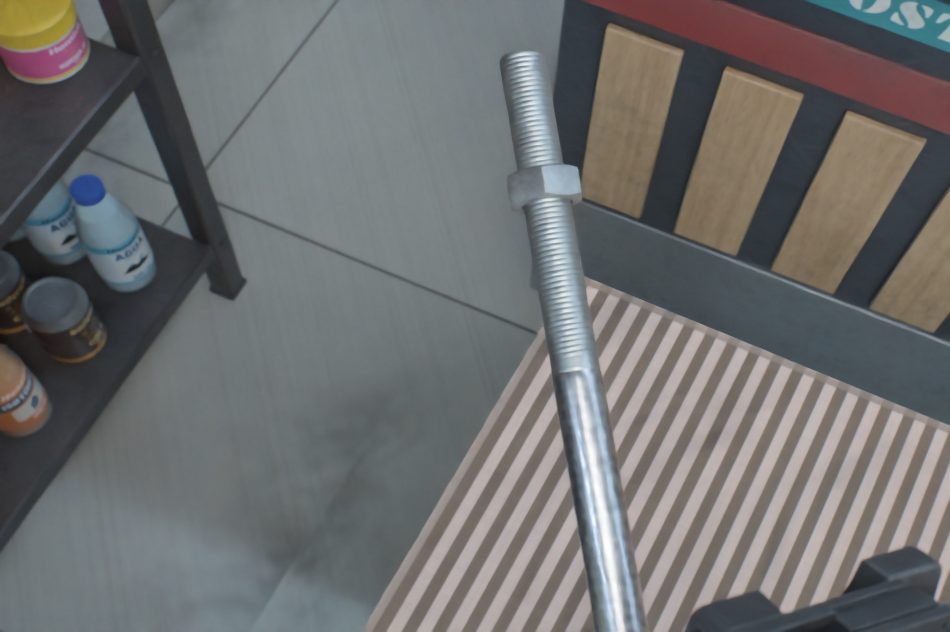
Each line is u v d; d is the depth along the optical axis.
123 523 1.531
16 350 1.463
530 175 0.466
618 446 0.765
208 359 1.642
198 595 1.495
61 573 1.496
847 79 1.039
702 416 0.778
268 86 1.858
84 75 1.184
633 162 1.264
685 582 0.727
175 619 1.480
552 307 0.458
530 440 0.763
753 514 0.749
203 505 1.549
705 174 1.231
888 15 0.965
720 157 1.197
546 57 1.915
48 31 1.113
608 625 0.430
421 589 0.715
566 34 1.146
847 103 1.071
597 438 0.445
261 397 1.622
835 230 1.223
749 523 0.746
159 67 1.238
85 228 1.379
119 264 1.438
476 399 1.641
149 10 1.174
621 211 1.353
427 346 1.672
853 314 1.352
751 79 1.086
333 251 1.733
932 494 0.763
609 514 0.439
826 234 1.235
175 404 1.609
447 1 1.955
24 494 1.382
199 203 1.459
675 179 1.275
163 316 1.506
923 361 1.377
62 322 1.370
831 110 1.087
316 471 1.580
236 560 1.519
